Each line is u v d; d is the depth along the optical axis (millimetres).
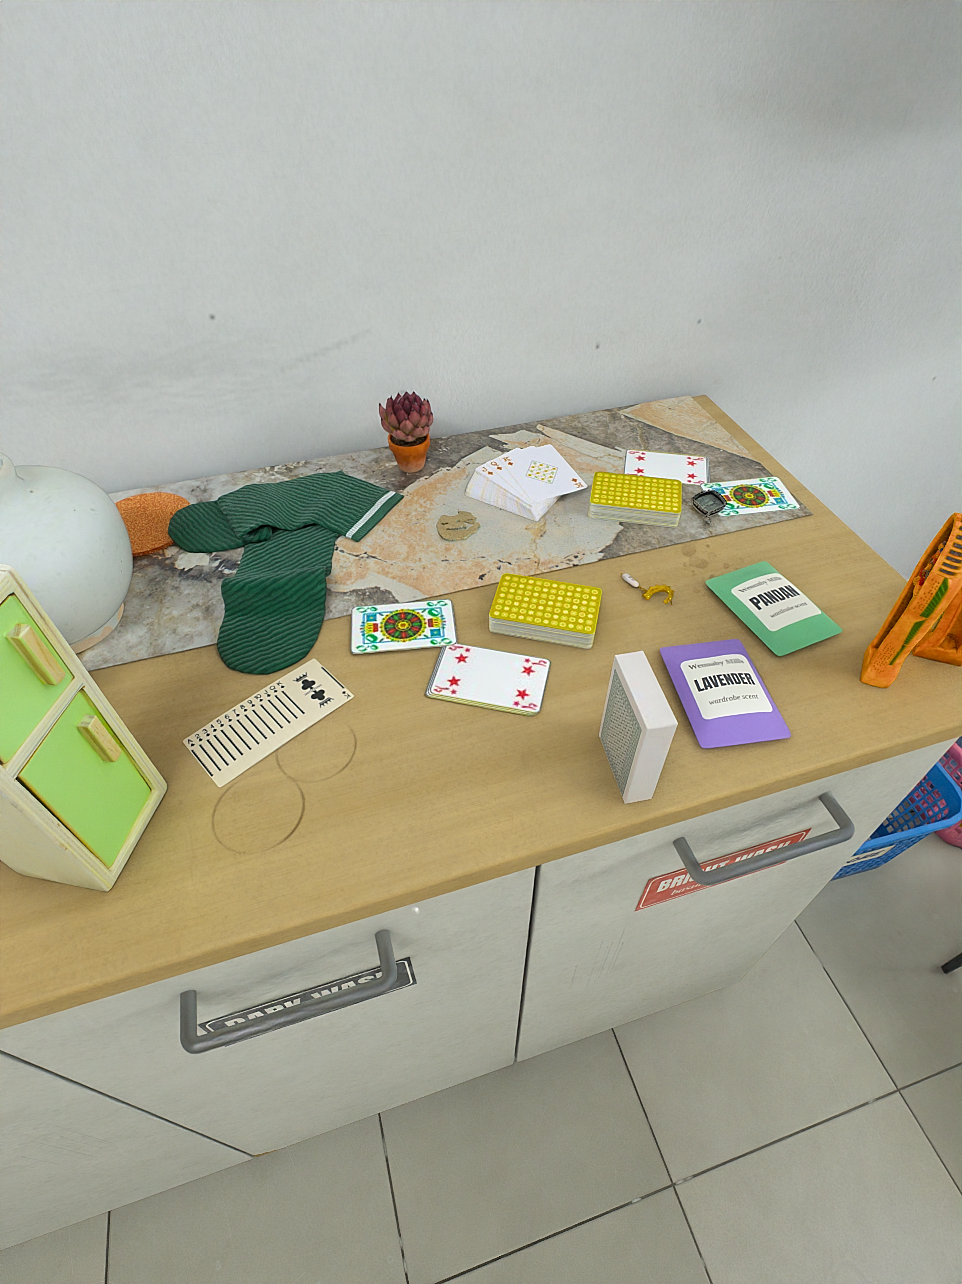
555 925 616
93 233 564
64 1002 394
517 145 610
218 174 561
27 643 326
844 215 751
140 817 451
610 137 628
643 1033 1133
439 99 569
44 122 508
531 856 446
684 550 647
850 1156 1021
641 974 856
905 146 716
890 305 856
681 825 532
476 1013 752
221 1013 526
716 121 645
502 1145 1033
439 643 564
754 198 708
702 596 604
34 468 528
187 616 589
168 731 510
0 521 477
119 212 559
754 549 647
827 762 488
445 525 667
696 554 643
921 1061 1103
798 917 1260
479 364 748
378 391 736
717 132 652
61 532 487
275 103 539
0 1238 840
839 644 564
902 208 766
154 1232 968
